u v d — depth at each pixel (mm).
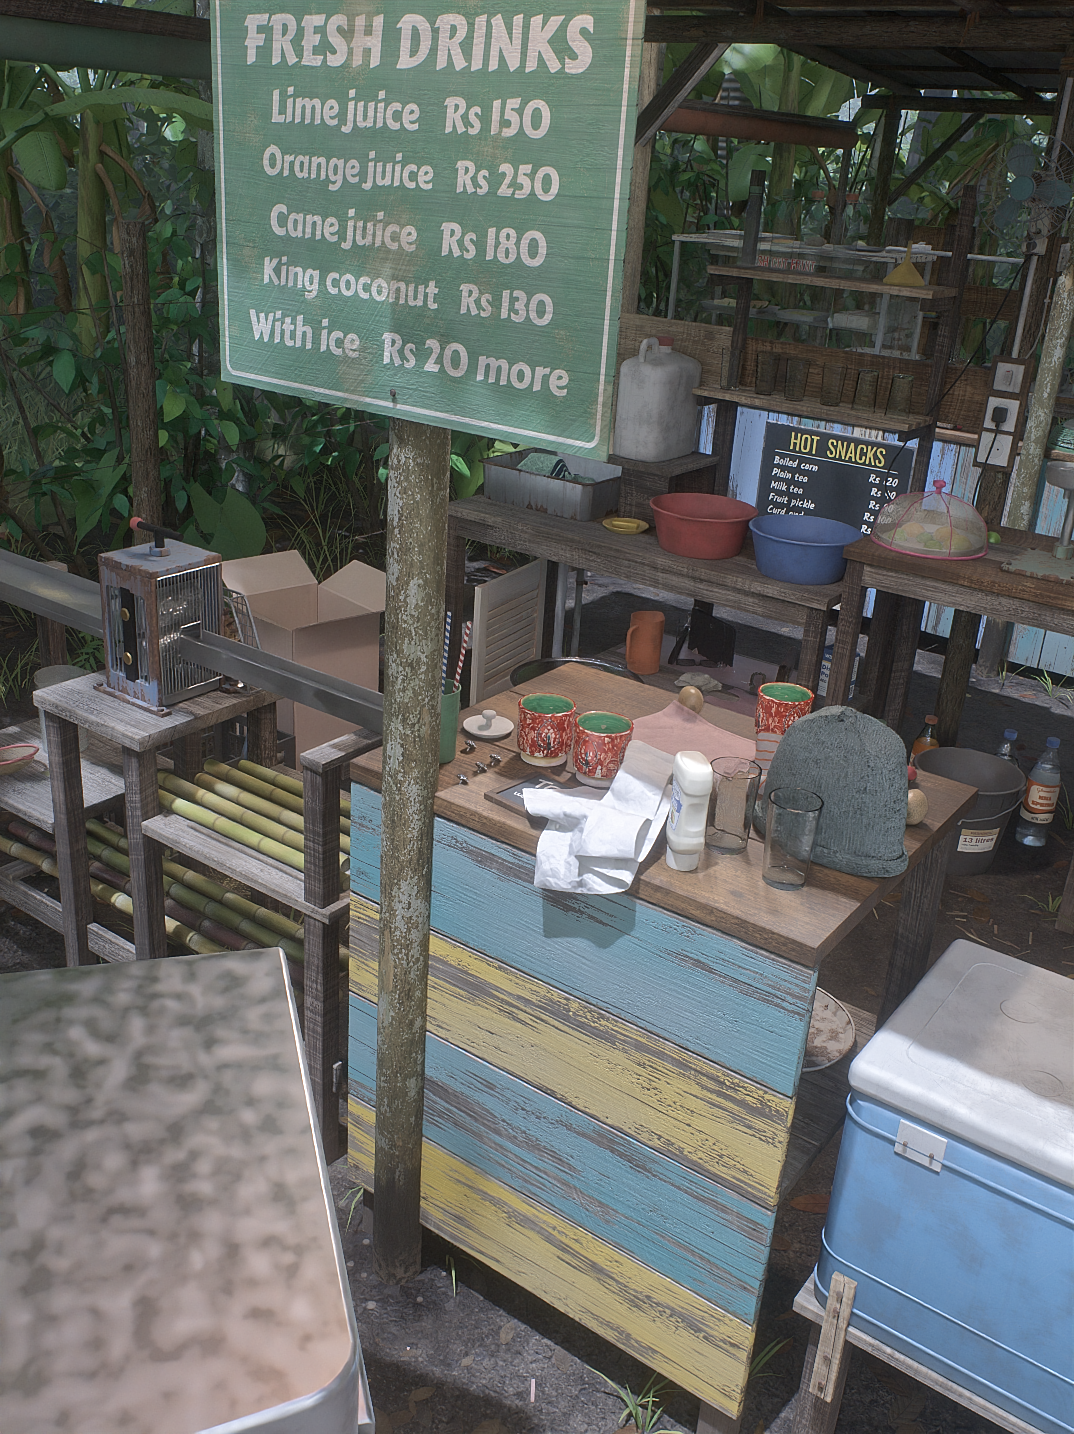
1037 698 4862
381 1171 2092
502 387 1509
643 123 4097
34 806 2677
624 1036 1763
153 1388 866
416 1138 2070
